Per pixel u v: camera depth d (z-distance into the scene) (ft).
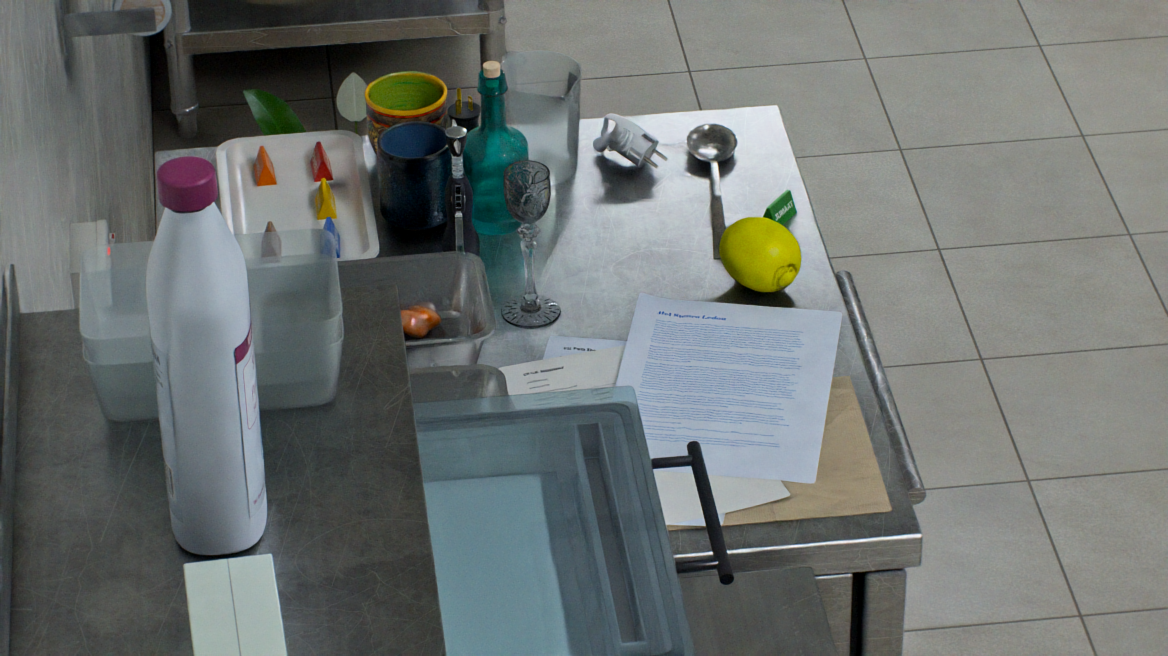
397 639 6.463
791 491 10.327
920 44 18.561
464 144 11.121
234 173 11.908
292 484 6.883
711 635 9.762
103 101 12.680
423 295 11.127
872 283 16.582
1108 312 16.332
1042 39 18.582
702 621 9.816
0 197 7.461
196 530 6.641
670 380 10.823
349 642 6.458
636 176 11.885
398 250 11.511
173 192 6.294
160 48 18.675
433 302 11.141
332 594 6.581
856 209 17.153
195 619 6.257
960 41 18.580
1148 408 15.662
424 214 11.533
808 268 11.371
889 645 10.387
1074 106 17.971
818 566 10.160
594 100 18.117
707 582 9.967
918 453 15.401
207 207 6.331
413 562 6.661
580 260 11.438
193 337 6.370
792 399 10.727
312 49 18.636
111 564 6.673
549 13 18.932
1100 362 15.980
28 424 7.075
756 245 11.113
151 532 6.758
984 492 15.146
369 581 6.613
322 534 6.742
